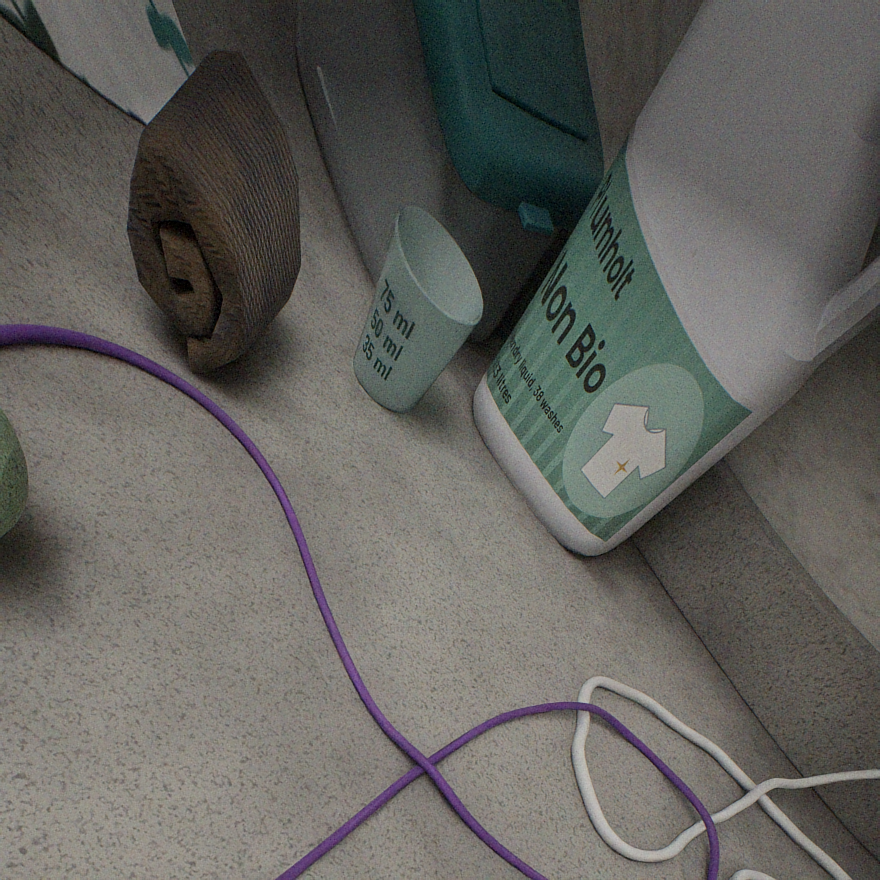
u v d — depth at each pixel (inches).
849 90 12.26
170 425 11.30
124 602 9.35
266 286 11.67
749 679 17.81
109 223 12.39
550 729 13.24
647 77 17.51
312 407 13.62
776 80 12.45
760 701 17.81
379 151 16.81
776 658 17.23
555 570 15.97
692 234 13.04
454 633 12.95
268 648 10.36
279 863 8.87
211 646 9.81
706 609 17.96
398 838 10.10
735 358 13.08
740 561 17.08
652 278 13.41
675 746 15.39
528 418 15.57
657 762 14.45
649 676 16.15
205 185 10.42
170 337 12.19
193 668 9.48
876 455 15.87
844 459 16.12
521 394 15.51
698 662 17.78
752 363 13.05
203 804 8.66
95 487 9.94
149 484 10.51
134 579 9.60
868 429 15.87
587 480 15.22
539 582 15.37
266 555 11.19
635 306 13.64
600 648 15.53
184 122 10.57
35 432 9.79
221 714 9.40
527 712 12.81
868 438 15.89
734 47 12.70
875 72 12.19
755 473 17.03
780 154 12.47
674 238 13.17
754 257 12.71
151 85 14.15
